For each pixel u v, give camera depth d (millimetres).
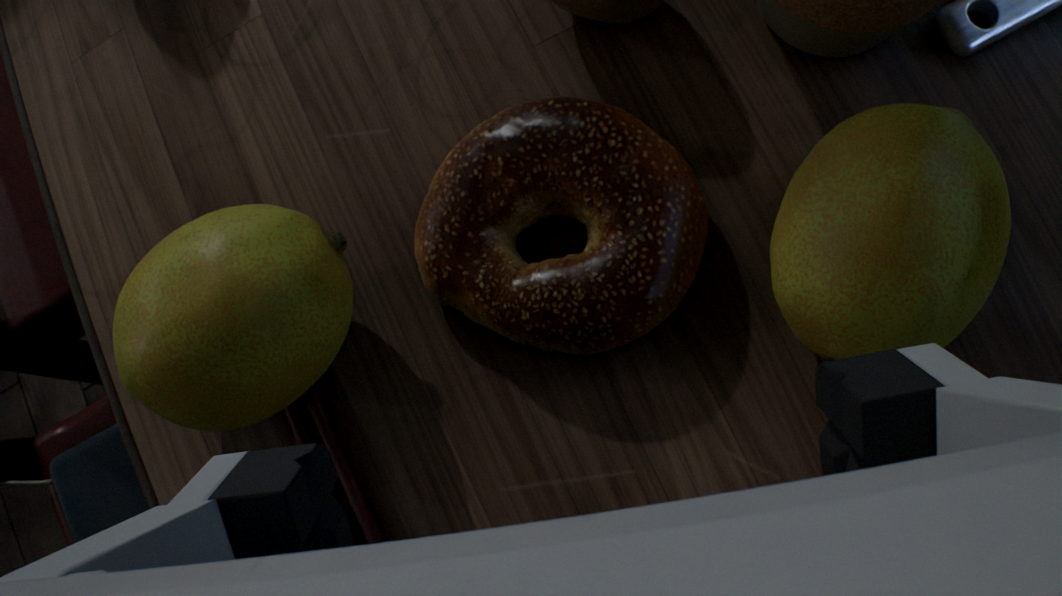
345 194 341
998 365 293
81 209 362
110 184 360
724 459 307
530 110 305
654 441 312
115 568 79
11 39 380
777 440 304
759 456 305
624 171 292
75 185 364
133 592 52
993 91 302
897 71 309
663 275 290
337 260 295
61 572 75
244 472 97
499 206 304
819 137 312
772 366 307
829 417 97
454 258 307
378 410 330
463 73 337
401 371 330
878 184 240
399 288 333
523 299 300
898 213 236
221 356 268
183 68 360
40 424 1138
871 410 84
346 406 332
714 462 307
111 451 596
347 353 334
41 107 372
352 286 304
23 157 668
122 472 593
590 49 330
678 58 324
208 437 341
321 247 288
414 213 335
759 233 312
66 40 373
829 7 253
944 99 305
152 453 345
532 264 308
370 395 331
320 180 343
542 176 301
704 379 311
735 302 312
